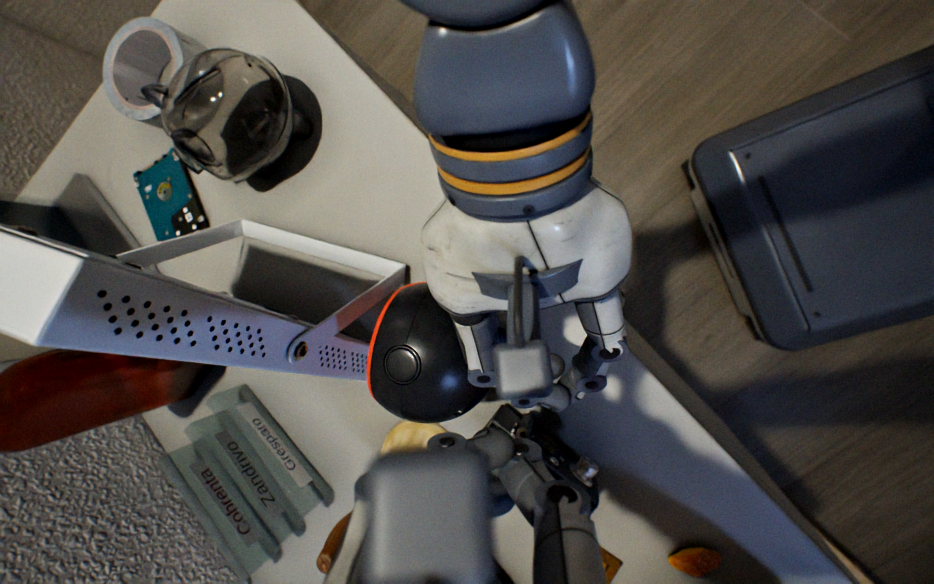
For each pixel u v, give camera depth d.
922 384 1.029
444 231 0.186
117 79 0.478
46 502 0.415
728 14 1.131
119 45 0.471
